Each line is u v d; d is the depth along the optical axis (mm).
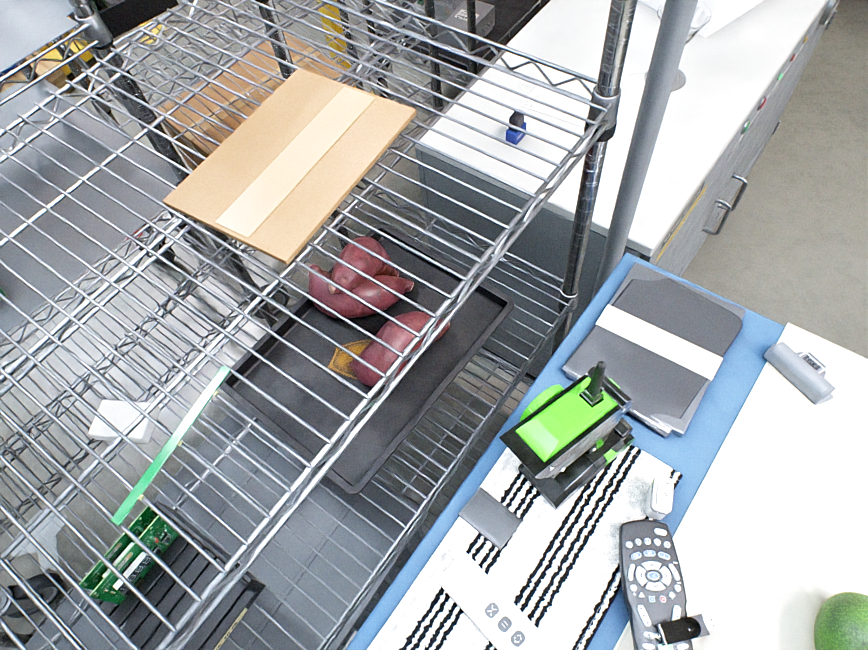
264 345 1006
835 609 580
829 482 687
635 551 643
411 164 2188
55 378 563
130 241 1165
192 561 854
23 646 450
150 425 960
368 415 550
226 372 549
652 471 707
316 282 998
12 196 1236
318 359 1005
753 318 800
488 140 1175
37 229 661
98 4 1316
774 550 657
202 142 1452
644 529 653
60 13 919
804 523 668
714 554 660
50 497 1672
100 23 922
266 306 1593
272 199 643
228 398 1777
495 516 691
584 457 687
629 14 603
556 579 658
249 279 1485
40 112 1364
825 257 1842
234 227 628
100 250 1143
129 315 1959
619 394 574
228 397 1779
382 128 684
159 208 1185
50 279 1118
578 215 860
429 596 660
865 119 2105
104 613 457
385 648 639
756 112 1286
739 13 1285
